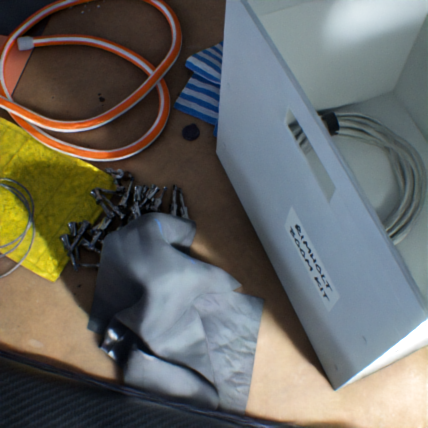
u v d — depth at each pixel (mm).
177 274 765
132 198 900
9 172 941
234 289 824
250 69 678
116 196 921
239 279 883
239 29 662
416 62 925
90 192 914
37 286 870
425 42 882
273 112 660
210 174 953
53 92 1011
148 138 957
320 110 980
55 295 865
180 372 814
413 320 507
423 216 926
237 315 858
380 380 825
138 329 779
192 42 1062
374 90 995
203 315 856
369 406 809
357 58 884
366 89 981
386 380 825
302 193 667
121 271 783
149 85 983
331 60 860
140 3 1099
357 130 981
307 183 642
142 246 777
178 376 811
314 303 766
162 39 1063
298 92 571
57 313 854
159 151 967
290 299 867
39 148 961
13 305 857
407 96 987
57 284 872
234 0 633
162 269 764
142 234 787
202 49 1056
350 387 820
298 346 843
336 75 903
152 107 1002
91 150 945
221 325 851
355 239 574
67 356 829
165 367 809
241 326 852
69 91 1013
